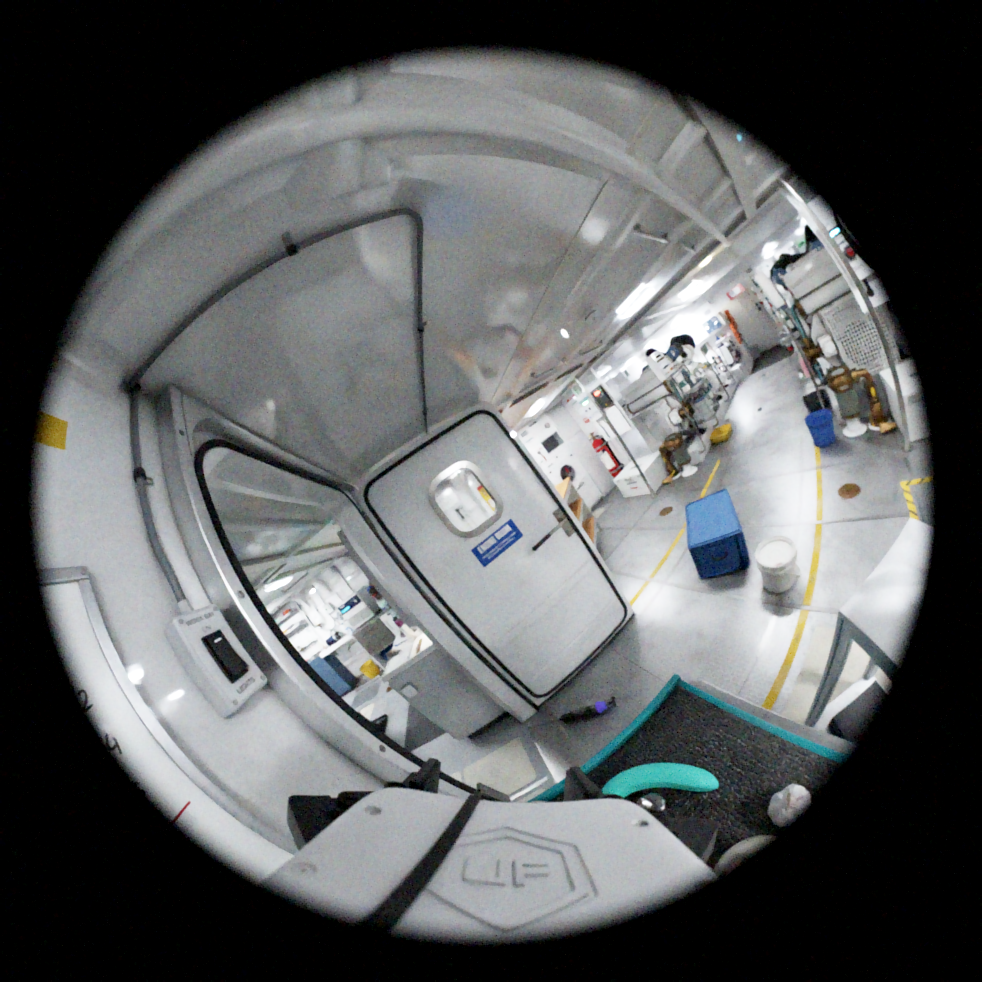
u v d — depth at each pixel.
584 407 3.335
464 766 1.011
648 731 0.222
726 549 1.053
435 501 1.301
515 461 1.428
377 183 0.152
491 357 1.010
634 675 1.035
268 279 0.194
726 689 0.554
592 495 3.990
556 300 0.806
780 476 1.119
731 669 0.612
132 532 0.092
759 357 3.026
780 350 2.282
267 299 0.222
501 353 1.029
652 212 0.380
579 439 4.076
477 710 1.282
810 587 0.486
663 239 0.513
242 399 0.341
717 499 1.325
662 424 2.774
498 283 0.551
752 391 2.430
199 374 0.215
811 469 0.824
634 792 0.140
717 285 2.040
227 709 0.094
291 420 0.521
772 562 0.688
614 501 3.594
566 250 0.511
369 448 1.041
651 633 1.217
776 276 0.810
